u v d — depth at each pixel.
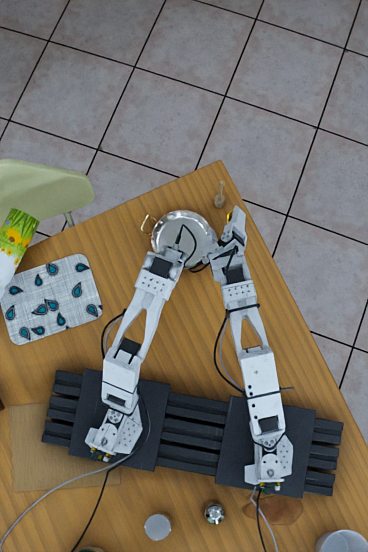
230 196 1.557
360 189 2.341
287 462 1.378
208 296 1.510
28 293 1.515
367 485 1.421
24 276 1.523
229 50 2.458
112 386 1.246
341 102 2.410
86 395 1.421
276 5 2.498
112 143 2.387
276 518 1.410
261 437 1.289
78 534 1.408
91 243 1.539
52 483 1.429
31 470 1.435
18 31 2.492
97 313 1.504
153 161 2.371
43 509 1.420
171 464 1.396
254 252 1.529
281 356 1.481
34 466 1.437
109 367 1.198
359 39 2.464
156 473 1.433
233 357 1.482
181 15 2.493
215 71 2.441
